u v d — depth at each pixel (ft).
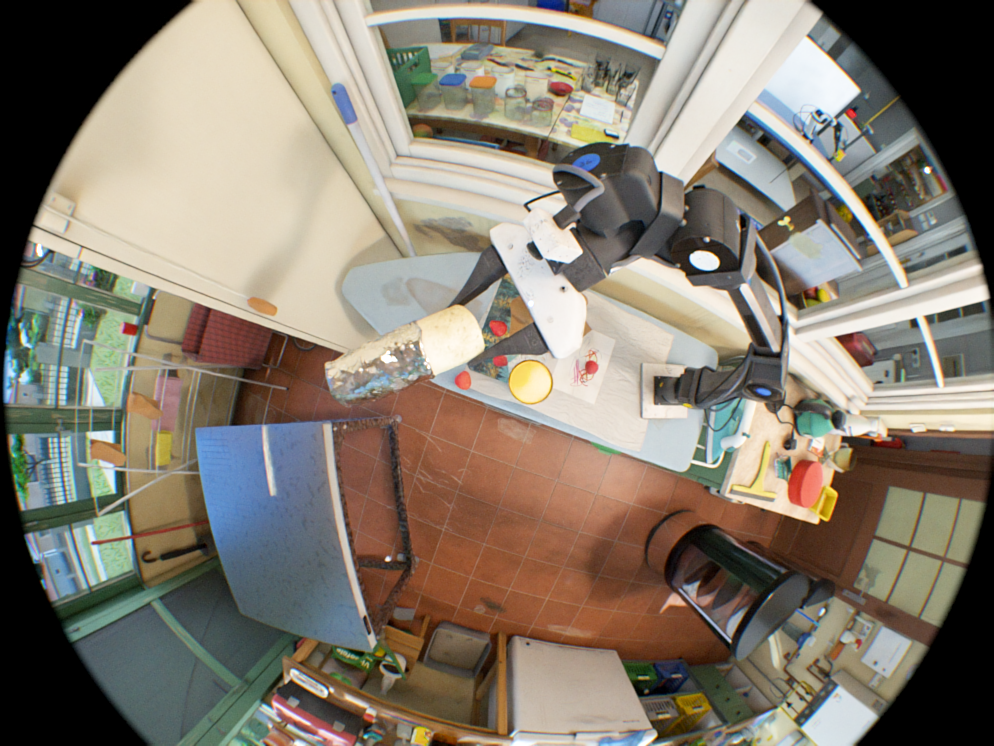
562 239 0.603
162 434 2.647
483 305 2.432
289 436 2.685
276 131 1.050
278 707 1.732
